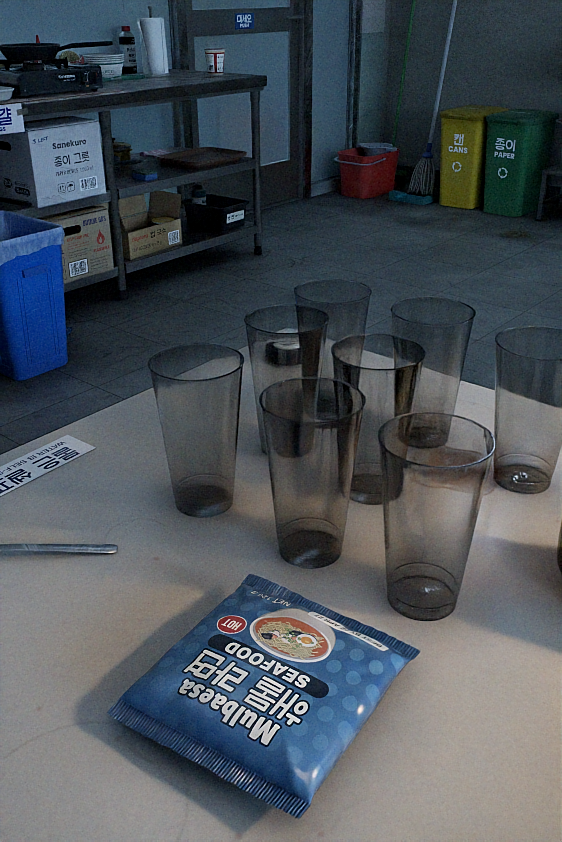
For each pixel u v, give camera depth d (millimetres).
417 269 3943
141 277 3865
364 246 4304
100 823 480
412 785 502
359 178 5224
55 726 544
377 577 679
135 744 530
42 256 2728
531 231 4543
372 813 485
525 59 4938
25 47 2977
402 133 5648
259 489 801
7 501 785
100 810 488
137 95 3284
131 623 632
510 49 4975
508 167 4726
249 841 469
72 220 3221
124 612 643
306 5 4790
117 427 917
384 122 5699
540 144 4720
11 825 480
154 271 3947
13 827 479
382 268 3961
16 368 2815
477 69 5150
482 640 613
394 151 5287
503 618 634
